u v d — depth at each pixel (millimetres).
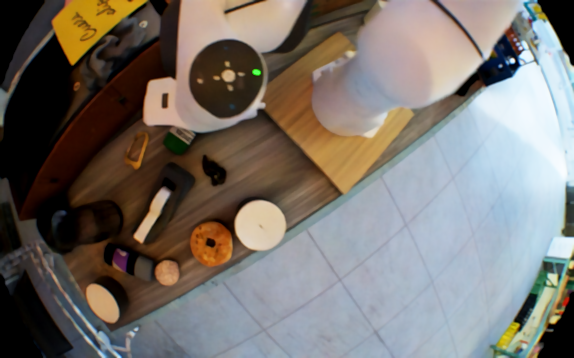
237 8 224
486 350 1609
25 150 246
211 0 222
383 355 1319
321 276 1249
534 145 1753
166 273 480
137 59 340
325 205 572
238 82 222
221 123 244
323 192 571
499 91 1606
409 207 1353
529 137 1723
